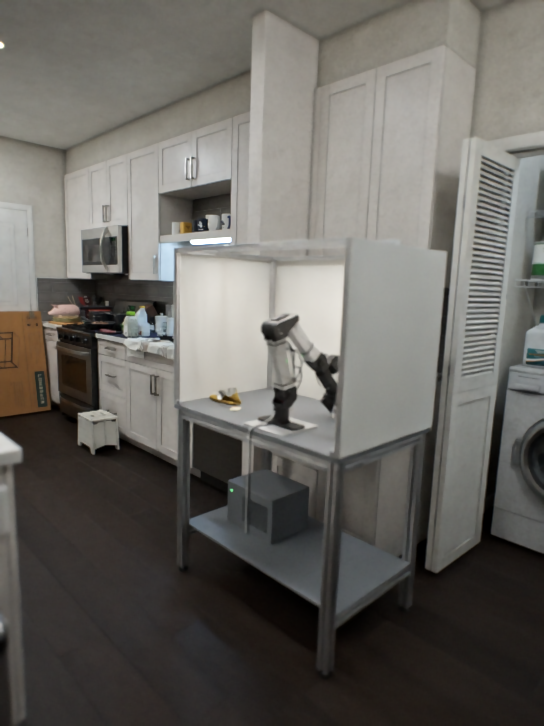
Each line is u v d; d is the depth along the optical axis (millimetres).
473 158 2072
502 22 2318
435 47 2215
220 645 1868
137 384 3831
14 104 3845
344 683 1707
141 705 1591
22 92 3593
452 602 2176
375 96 2453
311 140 2761
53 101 3752
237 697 1634
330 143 2682
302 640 1909
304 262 2394
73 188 5033
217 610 2069
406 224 2400
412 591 2102
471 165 2081
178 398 2227
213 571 2351
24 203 4942
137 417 3877
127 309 4895
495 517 2743
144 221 4113
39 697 1608
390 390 1725
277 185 2627
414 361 1815
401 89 2356
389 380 1712
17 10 2500
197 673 1730
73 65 3115
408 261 1693
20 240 4959
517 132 2313
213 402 2274
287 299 2497
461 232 2142
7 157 4781
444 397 2259
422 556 2548
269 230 2631
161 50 2875
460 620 2058
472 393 2366
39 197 5032
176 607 2079
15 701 1379
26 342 4973
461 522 2504
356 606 1794
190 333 2244
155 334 4250
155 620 1995
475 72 2415
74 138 4706
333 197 2699
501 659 1845
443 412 2269
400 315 1704
